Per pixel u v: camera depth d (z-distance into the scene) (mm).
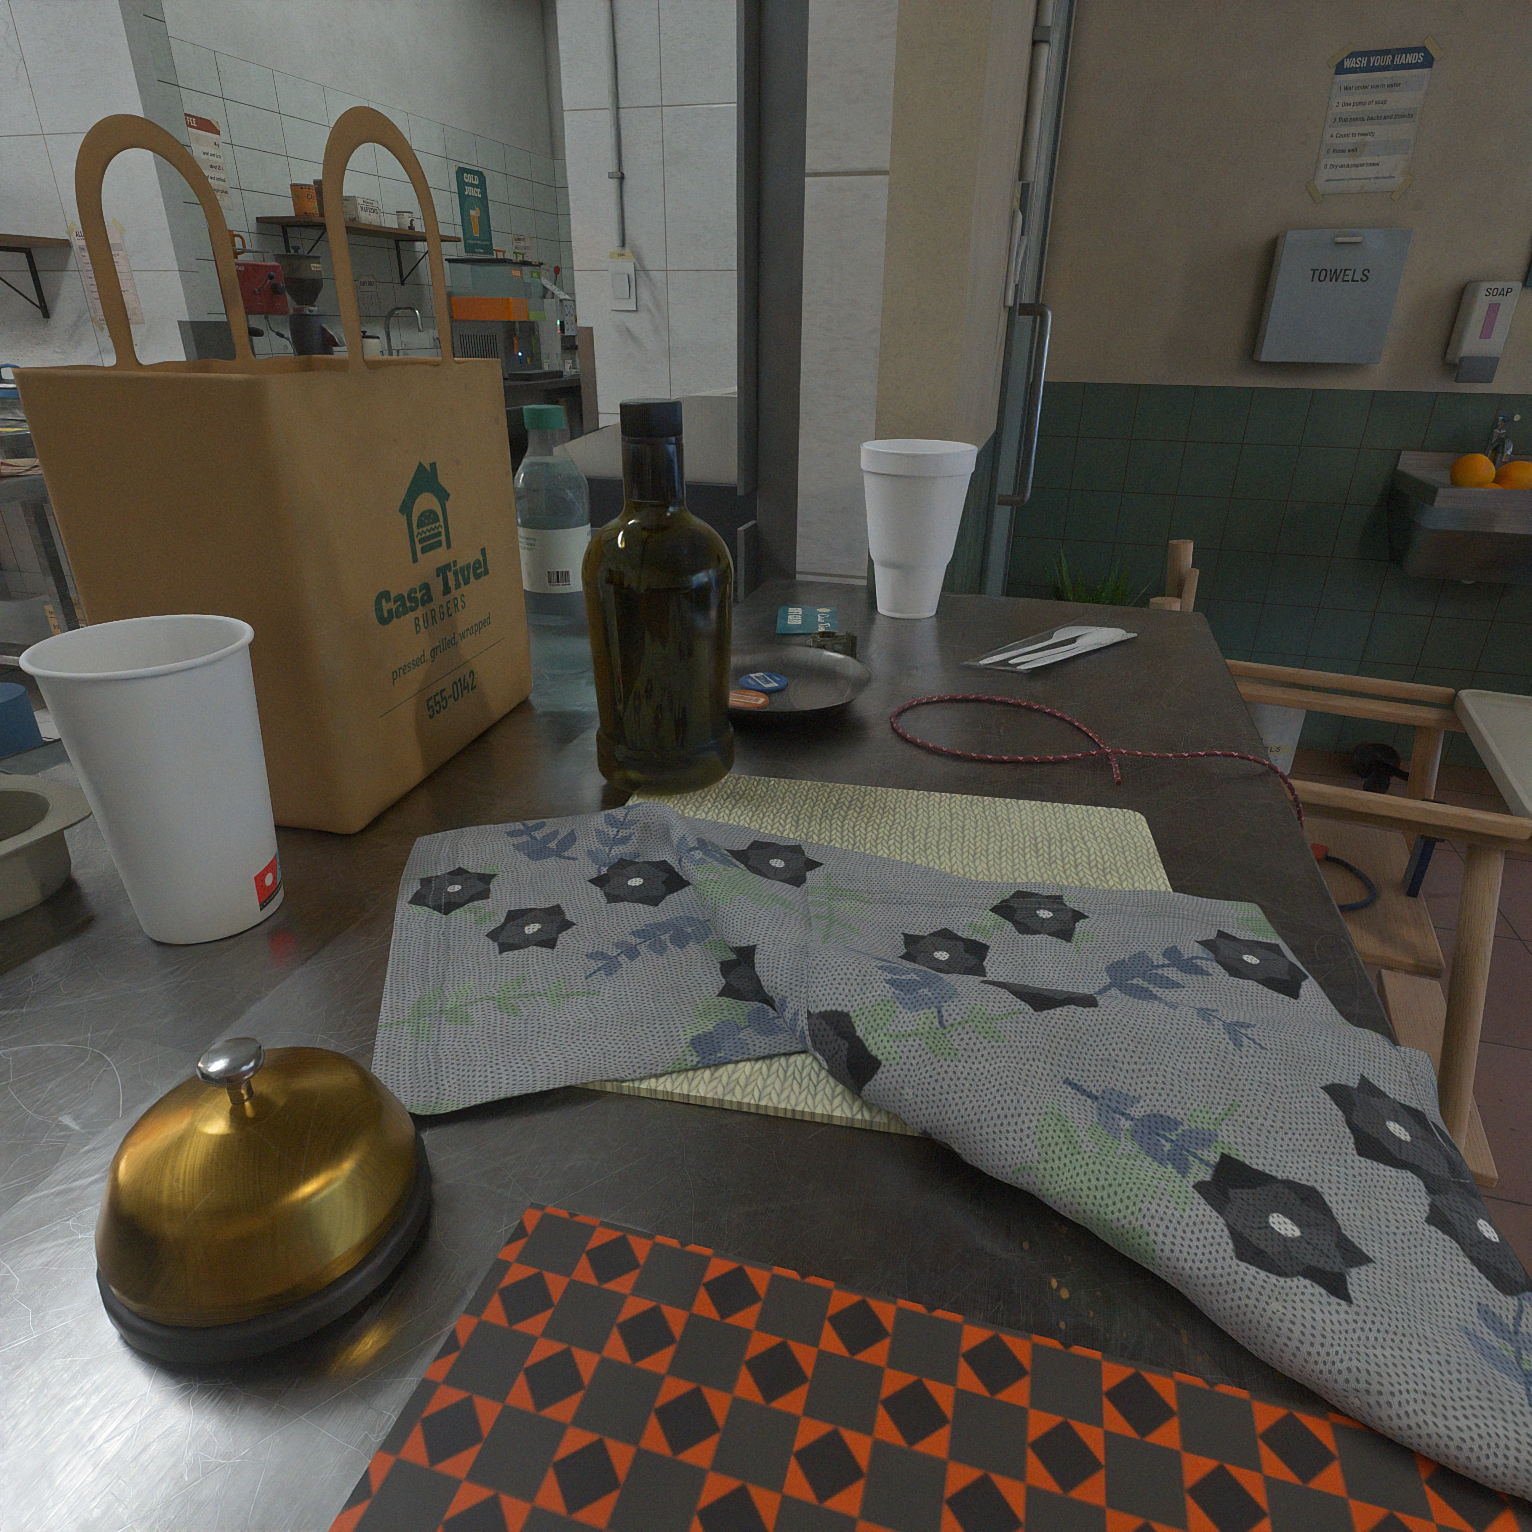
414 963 392
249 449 468
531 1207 286
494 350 5013
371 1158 261
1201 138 2464
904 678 721
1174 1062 310
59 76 2719
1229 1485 220
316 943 465
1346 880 1224
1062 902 427
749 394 959
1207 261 2566
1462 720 1217
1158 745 612
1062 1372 243
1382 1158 288
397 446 560
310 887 510
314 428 489
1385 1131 300
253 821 461
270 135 3900
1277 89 2383
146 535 502
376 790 573
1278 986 381
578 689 789
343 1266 251
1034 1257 274
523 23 5475
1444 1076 1063
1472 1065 1046
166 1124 256
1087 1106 294
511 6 5346
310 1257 244
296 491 479
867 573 978
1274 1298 242
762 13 849
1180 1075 307
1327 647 2870
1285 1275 246
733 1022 355
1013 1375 242
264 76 3836
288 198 4028
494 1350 247
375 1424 231
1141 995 368
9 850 459
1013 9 935
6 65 2750
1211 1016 331
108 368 533
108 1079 381
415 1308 258
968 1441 228
